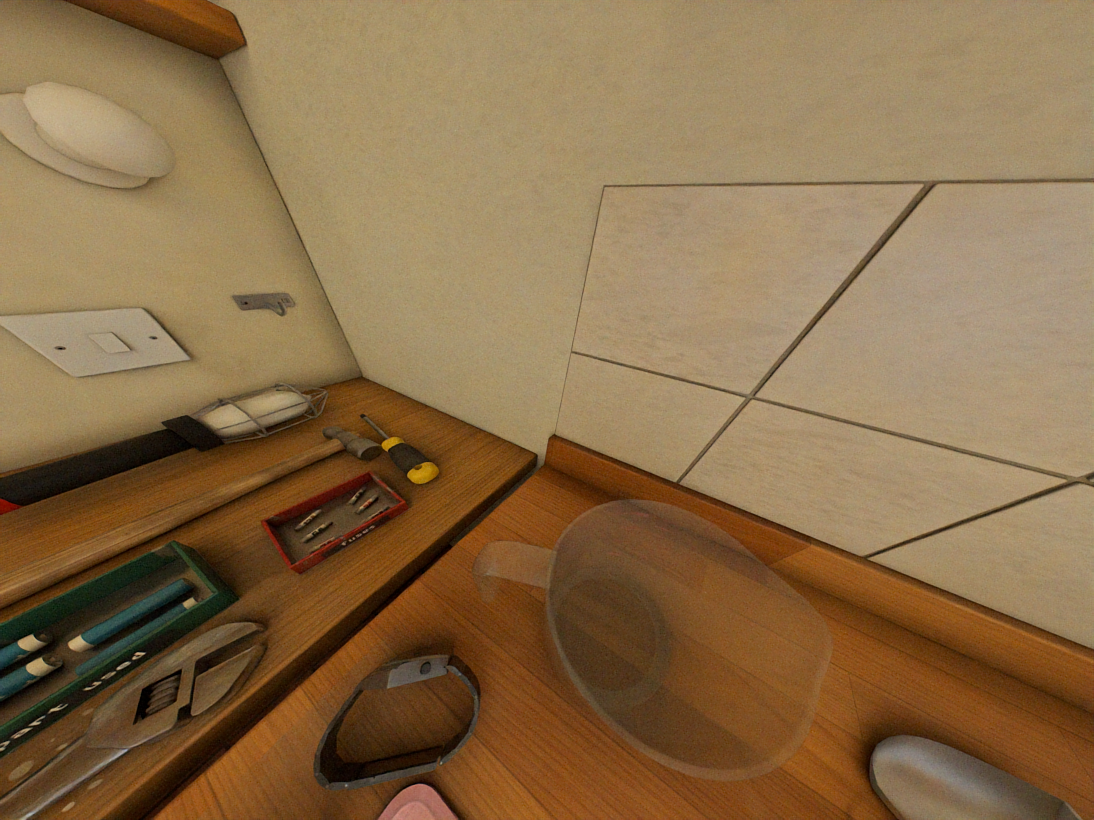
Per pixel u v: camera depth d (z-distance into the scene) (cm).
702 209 15.5
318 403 43.9
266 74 26.1
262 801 14.0
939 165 11.5
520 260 23.8
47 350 27.8
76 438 32.2
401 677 16.1
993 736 18.2
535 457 39.2
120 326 30.4
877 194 12.3
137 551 23.8
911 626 22.9
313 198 32.9
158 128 27.2
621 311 21.1
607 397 26.6
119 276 29.4
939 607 20.7
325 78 23.3
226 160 31.1
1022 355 12.8
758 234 14.9
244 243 35.2
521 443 40.5
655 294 19.2
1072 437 13.4
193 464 32.7
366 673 18.4
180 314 33.9
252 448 35.8
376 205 28.5
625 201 17.1
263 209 35.1
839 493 20.6
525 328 27.8
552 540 27.9
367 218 30.2
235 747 15.4
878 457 18.0
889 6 10.2
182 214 30.6
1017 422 14.0
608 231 18.5
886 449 17.5
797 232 14.2
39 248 25.5
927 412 15.6
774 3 11.3
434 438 40.6
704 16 12.3
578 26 14.4
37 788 13.4
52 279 26.6
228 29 24.1
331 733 15.1
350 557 24.8
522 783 15.1
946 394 14.8
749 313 17.1
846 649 21.8
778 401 19.1
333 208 32.1
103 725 15.0
